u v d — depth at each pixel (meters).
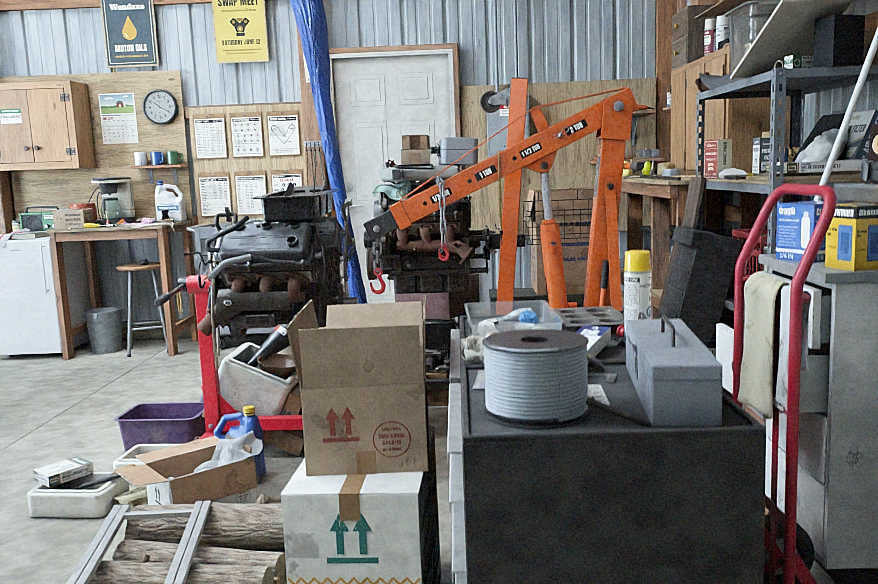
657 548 1.380
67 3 5.766
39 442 3.802
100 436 3.853
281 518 2.572
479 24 5.765
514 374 1.408
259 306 3.037
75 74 5.827
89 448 3.686
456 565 1.443
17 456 3.620
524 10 5.744
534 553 1.386
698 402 1.378
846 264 2.136
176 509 2.551
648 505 1.369
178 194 5.828
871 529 2.208
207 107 5.840
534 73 5.809
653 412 1.390
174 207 5.800
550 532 1.380
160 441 3.543
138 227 5.363
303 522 1.858
